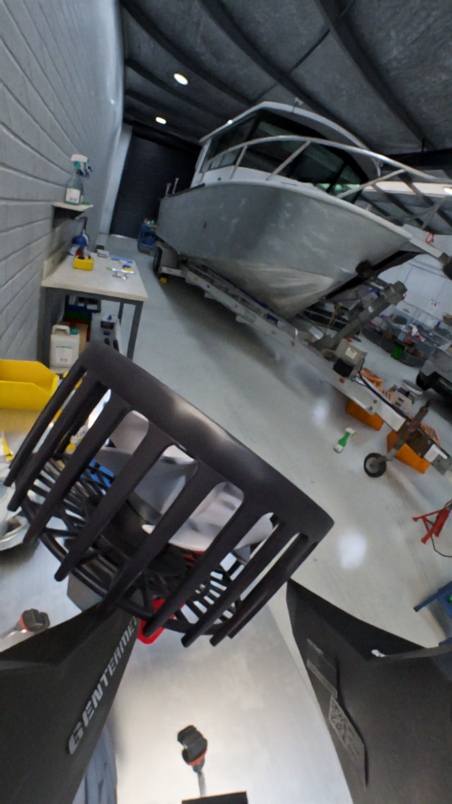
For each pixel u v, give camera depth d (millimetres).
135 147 9044
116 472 111
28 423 603
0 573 349
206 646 382
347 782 56
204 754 251
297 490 82
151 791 239
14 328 1018
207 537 102
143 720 278
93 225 5582
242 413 2745
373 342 9342
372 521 2109
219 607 81
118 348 2250
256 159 4954
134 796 235
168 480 116
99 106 2235
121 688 298
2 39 630
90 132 1964
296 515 84
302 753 294
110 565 89
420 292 11684
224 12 3939
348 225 2483
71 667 52
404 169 2006
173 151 9602
